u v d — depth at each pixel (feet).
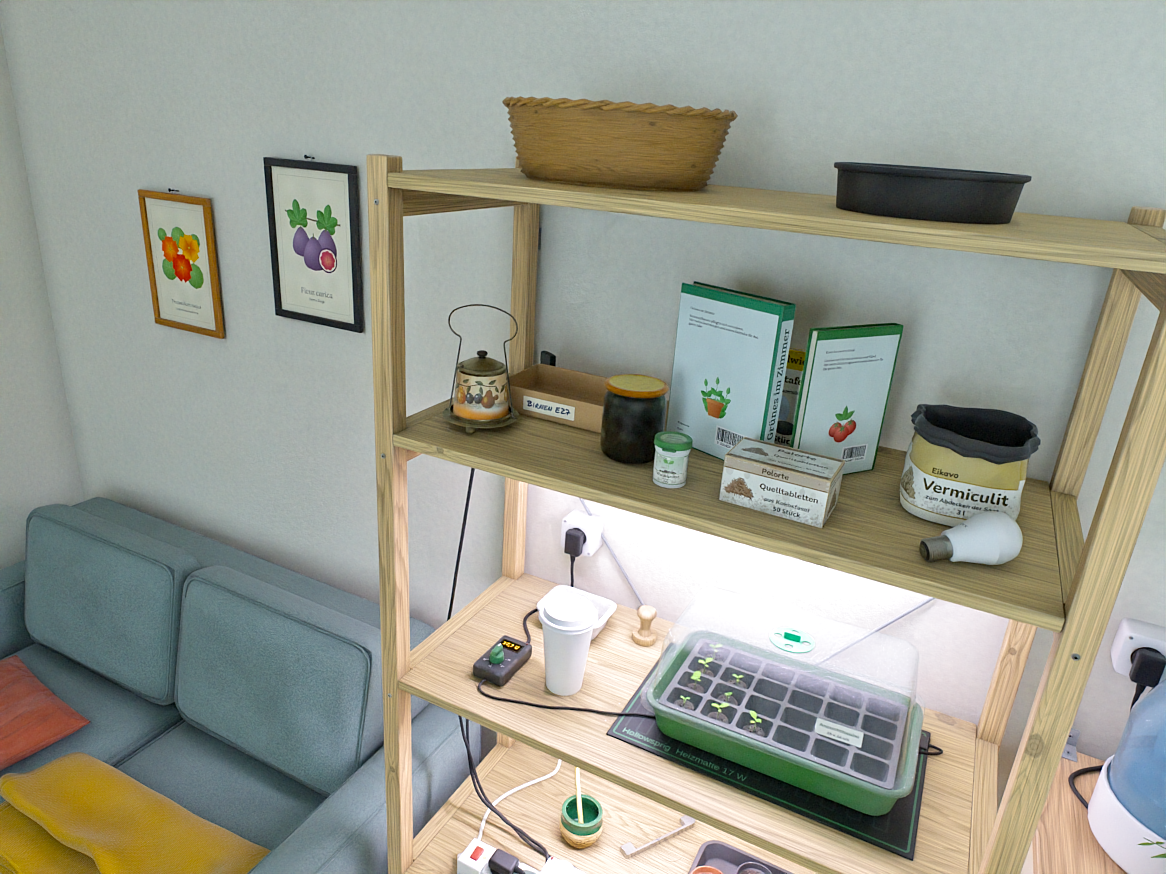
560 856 4.909
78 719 5.902
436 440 3.699
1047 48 3.287
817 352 3.270
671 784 3.667
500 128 4.547
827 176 3.818
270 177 5.371
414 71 4.699
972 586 2.748
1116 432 3.568
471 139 4.654
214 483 6.739
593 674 4.375
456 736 5.560
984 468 3.046
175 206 5.907
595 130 3.126
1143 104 3.196
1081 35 3.224
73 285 6.856
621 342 4.582
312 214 5.315
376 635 5.407
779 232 3.996
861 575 2.868
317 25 4.923
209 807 5.462
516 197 3.075
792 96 3.788
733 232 4.103
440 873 4.746
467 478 5.418
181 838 4.966
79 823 4.982
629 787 3.685
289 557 6.557
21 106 6.485
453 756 5.502
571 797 5.081
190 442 6.729
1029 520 3.280
